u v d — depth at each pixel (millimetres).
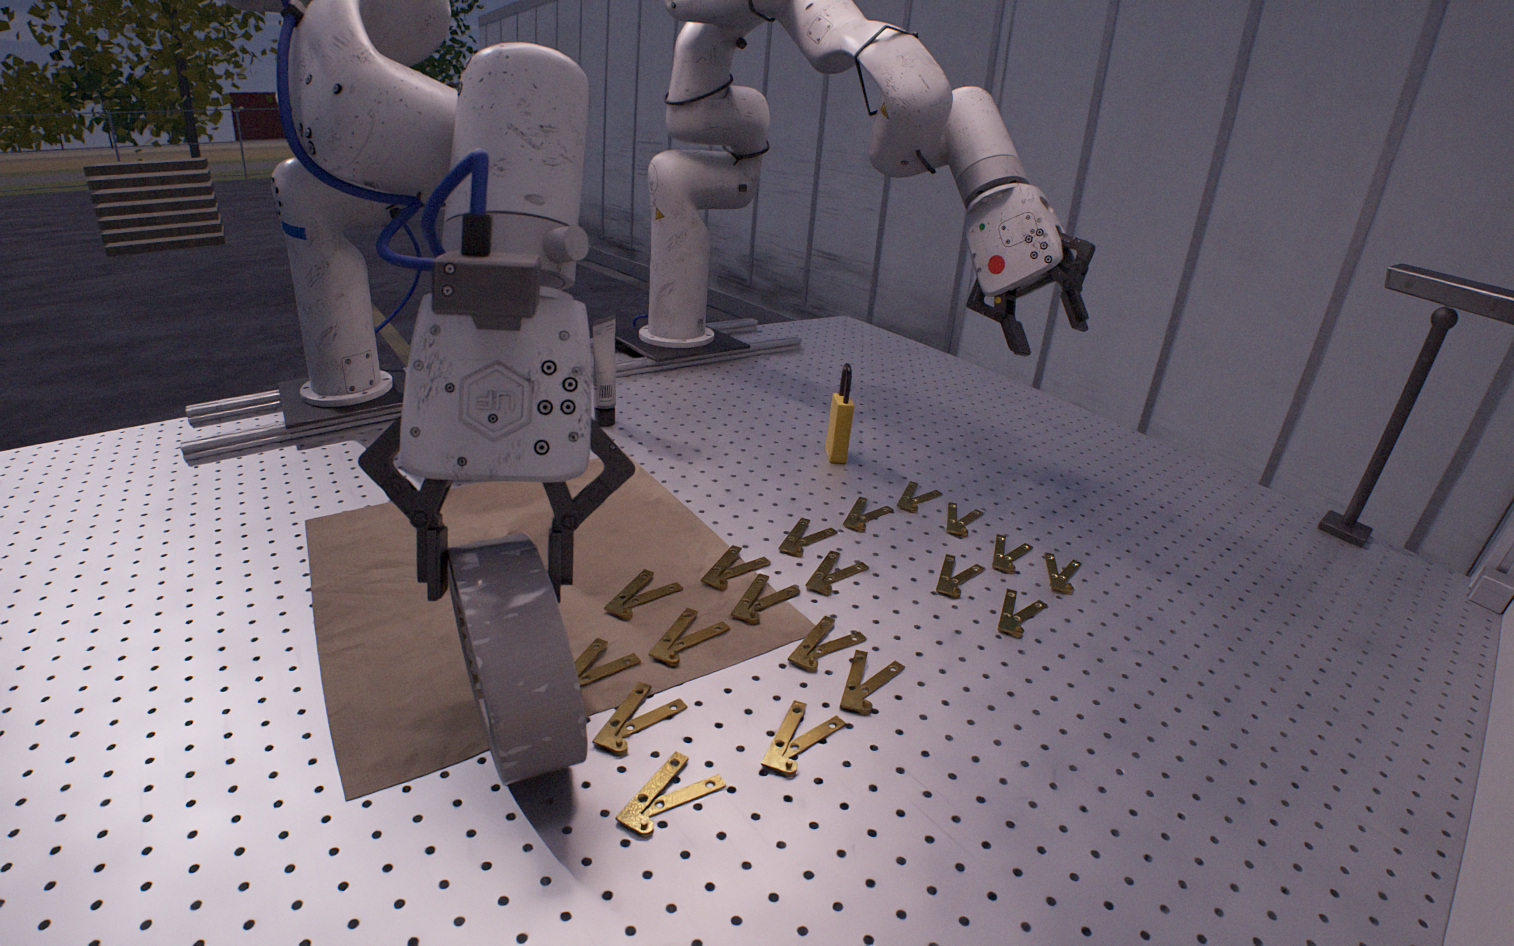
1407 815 402
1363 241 2159
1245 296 2553
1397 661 557
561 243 341
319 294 779
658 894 350
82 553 554
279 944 295
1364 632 597
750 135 1005
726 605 588
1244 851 381
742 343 1177
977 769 443
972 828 400
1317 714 493
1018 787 430
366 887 330
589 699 478
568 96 348
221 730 407
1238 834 393
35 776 351
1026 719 487
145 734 393
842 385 834
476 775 408
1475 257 1900
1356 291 2219
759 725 471
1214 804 415
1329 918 338
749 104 976
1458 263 1942
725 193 1056
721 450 858
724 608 584
